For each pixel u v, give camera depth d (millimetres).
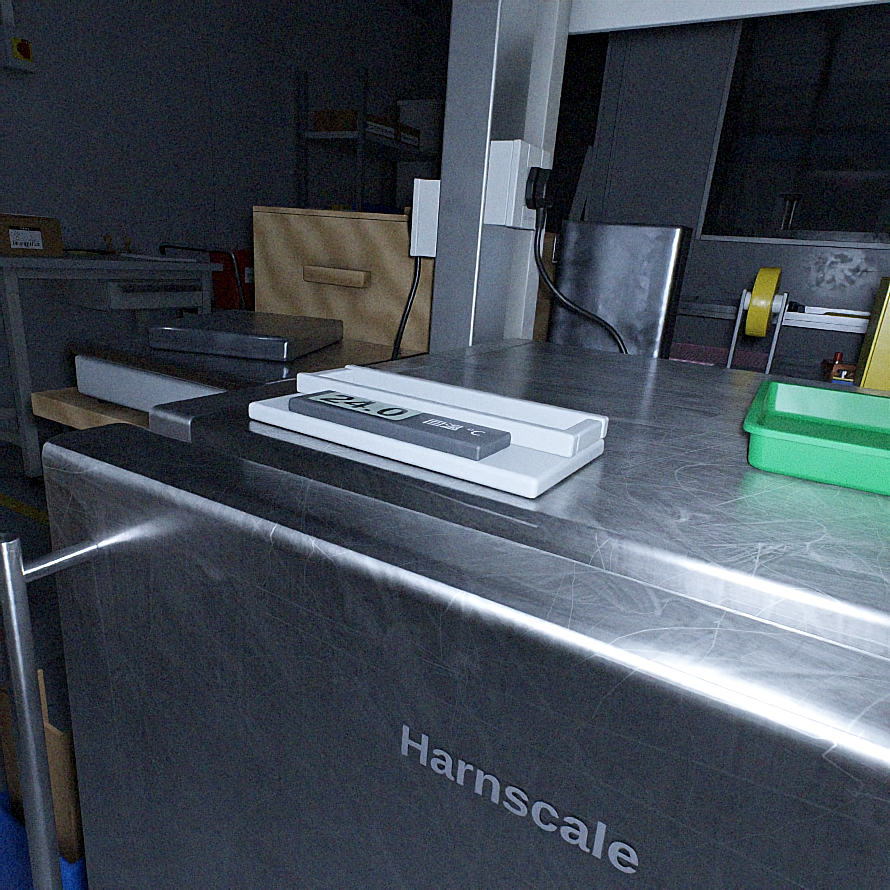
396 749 245
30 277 2209
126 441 326
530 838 222
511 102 720
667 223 2797
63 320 2825
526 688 208
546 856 220
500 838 229
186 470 294
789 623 225
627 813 200
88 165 2780
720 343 2799
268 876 308
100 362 814
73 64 2653
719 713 178
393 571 229
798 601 222
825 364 1102
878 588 226
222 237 3440
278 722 278
